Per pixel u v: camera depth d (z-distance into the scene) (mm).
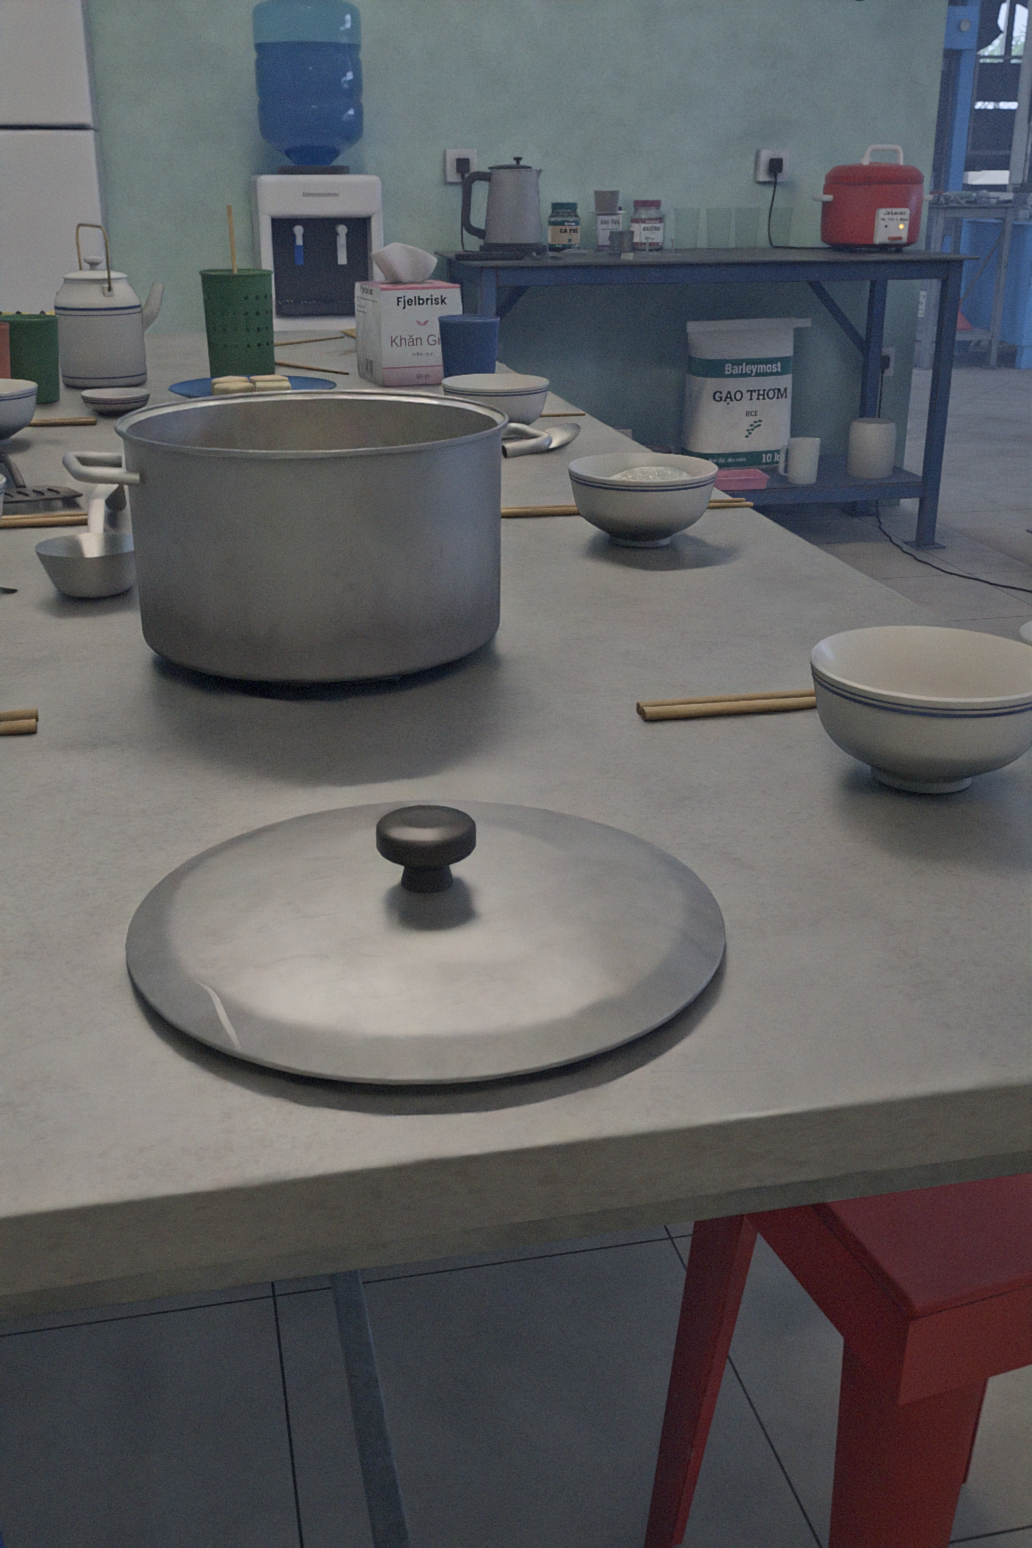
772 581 1083
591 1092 490
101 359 1962
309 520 797
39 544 1042
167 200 4061
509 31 4090
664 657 918
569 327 4411
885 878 636
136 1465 1285
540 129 4197
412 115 4114
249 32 3958
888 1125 492
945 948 580
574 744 781
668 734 795
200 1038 505
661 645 940
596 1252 1536
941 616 3671
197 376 2102
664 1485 1157
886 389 4686
